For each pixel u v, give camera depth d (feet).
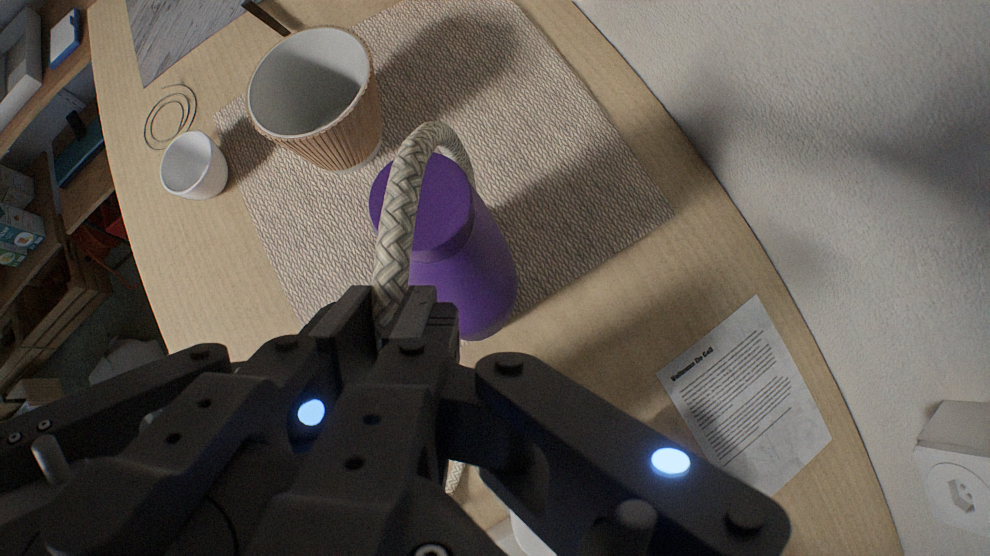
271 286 1.324
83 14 1.943
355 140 1.150
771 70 0.916
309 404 0.286
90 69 2.858
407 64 1.420
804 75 0.832
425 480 0.187
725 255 1.345
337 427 0.183
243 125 1.390
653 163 1.387
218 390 0.202
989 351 0.640
